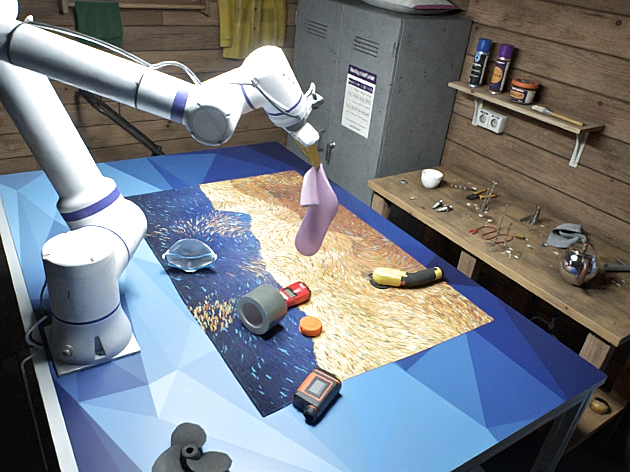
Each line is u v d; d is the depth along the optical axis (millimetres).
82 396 1225
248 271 1728
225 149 2627
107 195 1351
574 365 1491
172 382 1289
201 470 1051
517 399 1355
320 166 1459
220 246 1843
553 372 1457
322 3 2578
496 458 2209
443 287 1761
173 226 1928
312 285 1696
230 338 1443
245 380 1316
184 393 1263
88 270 1197
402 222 2804
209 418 1207
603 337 1603
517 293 2447
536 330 1612
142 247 1790
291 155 2646
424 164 2683
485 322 1619
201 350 1394
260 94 1191
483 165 2531
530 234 2084
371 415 1262
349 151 2644
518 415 1308
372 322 1564
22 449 2026
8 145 2913
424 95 2451
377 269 1731
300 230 1584
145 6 2882
